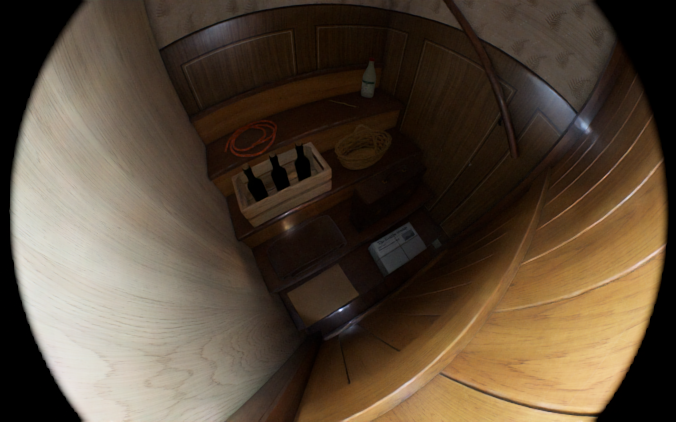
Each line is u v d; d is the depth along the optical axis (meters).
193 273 0.305
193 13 0.270
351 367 0.311
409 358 0.189
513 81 0.381
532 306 0.110
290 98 0.856
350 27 0.648
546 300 0.094
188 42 0.355
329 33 0.641
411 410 0.104
